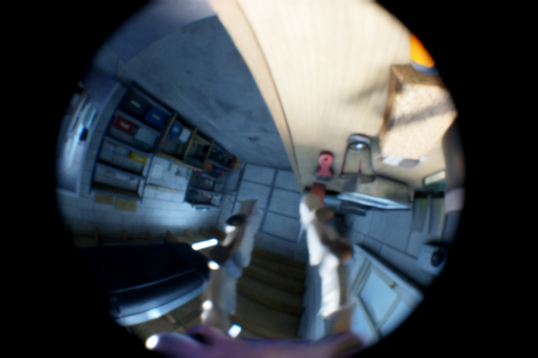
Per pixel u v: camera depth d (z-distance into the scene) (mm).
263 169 4228
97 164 732
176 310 692
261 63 85
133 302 232
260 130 1955
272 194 3895
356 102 89
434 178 83
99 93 897
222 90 1186
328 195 571
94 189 698
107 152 1034
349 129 133
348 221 1143
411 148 67
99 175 929
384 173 198
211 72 923
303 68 79
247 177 4364
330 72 72
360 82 66
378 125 99
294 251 3190
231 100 1349
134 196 1460
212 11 74
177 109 1733
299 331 699
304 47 59
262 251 3214
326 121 138
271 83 107
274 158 3190
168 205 2423
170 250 1041
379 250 437
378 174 216
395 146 81
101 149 908
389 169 172
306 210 72
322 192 473
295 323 889
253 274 2026
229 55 715
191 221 3150
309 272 2057
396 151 86
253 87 1070
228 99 1338
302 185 678
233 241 58
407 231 272
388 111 66
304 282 2024
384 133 87
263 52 74
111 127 1008
